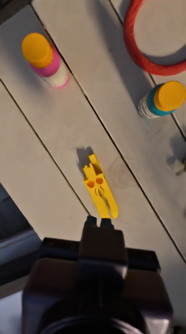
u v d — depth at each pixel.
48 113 0.326
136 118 0.322
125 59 0.306
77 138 0.331
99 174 0.321
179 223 0.352
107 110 0.321
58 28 0.302
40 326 0.109
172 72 0.297
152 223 0.354
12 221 0.927
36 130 0.331
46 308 0.115
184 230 0.354
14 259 0.791
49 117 0.327
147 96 0.247
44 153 0.337
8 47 0.309
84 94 0.348
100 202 0.337
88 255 0.120
